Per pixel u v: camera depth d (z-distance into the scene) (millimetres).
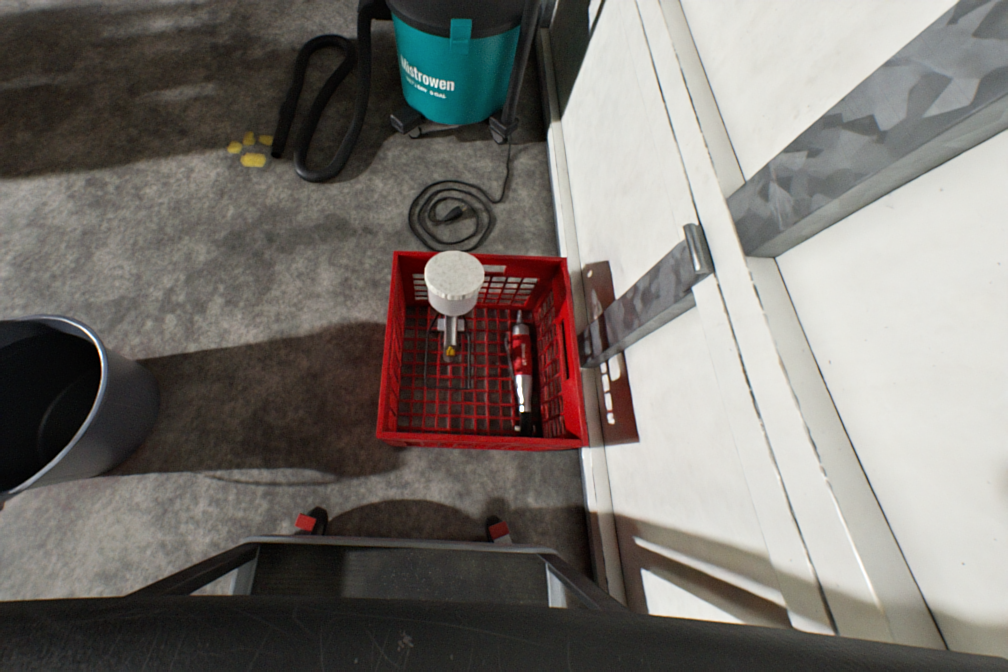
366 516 830
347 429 903
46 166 1214
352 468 869
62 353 866
